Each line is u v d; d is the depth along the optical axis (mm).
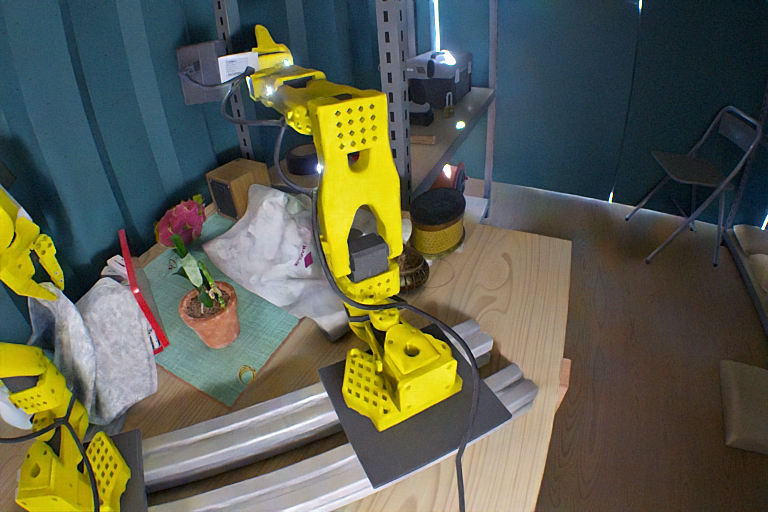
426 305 500
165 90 683
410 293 521
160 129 711
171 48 664
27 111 428
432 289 525
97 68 554
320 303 474
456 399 330
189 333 476
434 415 318
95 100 571
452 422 310
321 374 363
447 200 572
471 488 297
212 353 447
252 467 324
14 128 429
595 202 2135
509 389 346
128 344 419
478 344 388
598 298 1478
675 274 1538
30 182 484
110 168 632
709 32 1323
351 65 1346
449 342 387
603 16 1568
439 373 284
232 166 714
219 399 390
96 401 363
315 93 312
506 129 2170
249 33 854
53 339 395
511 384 350
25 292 279
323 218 280
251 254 598
